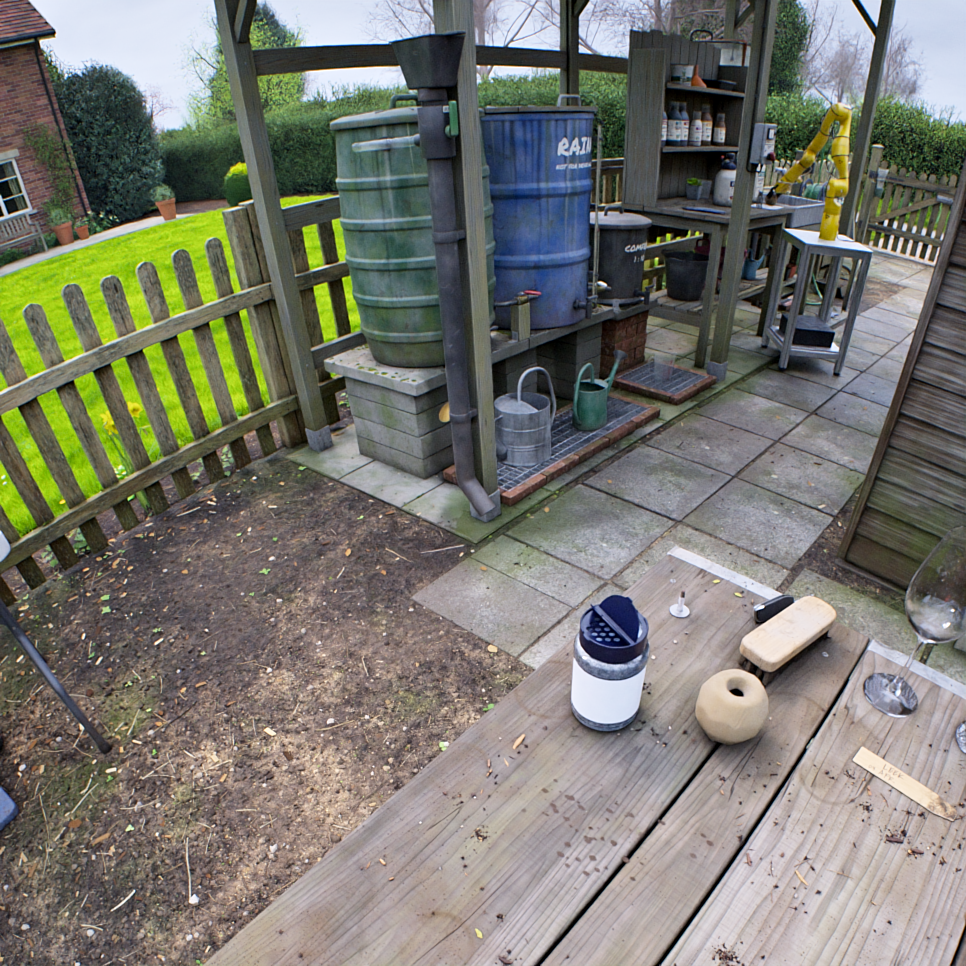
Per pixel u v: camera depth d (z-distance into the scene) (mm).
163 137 22302
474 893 571
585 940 539
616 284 2895
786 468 2623
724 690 628
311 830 1531
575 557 2205
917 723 680
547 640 1936
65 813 1570
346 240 2013
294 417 2802
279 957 533
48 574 2309
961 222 1263
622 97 6952
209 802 1590
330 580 2171
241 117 1734
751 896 558
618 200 3576
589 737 683
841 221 3600
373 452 2695
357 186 1796
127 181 12223
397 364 2316
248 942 542
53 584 2263
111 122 11076
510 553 2230
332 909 563
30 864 1467
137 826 1544
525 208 2184
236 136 11470
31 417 1892
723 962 520
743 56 2927
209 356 2315
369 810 1567
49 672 1478
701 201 3135
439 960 531
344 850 603
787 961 517
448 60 1185
